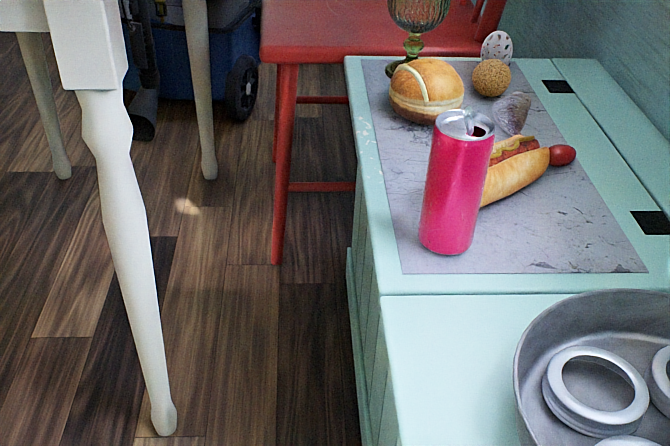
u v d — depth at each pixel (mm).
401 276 609
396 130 820
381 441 819
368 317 959
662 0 847
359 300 1088
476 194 589
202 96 1382
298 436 988
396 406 498
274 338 1140
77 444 963
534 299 592
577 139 823
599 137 829
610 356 513
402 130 821
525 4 1345
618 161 785
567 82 960
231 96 1630
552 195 720
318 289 1241
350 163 1593
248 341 1133
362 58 991
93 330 1139
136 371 1072
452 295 593
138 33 1503
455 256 632
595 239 662
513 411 495
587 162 781
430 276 611
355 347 1075
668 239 669
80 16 579
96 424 991
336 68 2015
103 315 1167
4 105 1753
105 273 1253
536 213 693
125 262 760
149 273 788
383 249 639
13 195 1438
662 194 733
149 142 1633
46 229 1350
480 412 493
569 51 1132
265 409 1024
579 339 552
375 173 744
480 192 593
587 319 547
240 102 1661
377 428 858
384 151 780
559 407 482
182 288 1229
